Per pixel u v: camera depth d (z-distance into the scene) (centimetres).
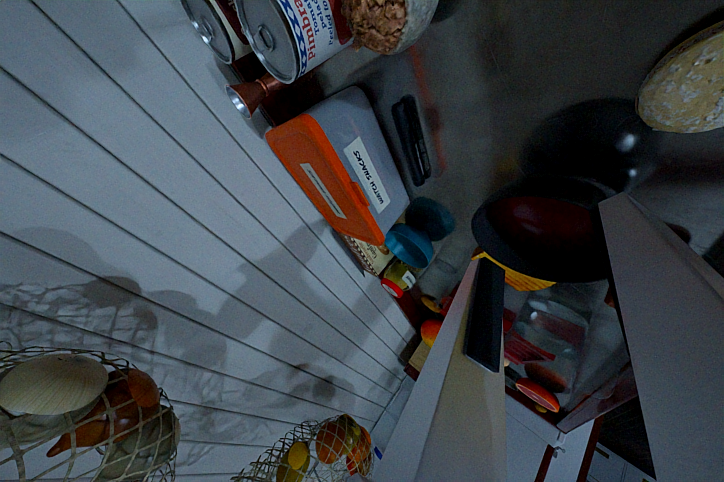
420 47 21.8
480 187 29.2
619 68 14.9
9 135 24.6
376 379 93.4
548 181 17.6
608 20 13.8
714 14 11.6
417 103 26.4
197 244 38.9
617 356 35.9
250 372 52.7
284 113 41.3
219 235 40.8
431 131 27.9
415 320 99.7
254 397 55.3
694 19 12.0
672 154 16.1
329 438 49.9
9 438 15.4
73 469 35.9
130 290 34.8
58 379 18.1
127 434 22.4
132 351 36.9
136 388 23.1
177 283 38.5
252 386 54.1
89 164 28.8
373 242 39.0
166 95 31.8
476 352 5.2
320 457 49.1
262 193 43.8
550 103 18.5
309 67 21.4
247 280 46.4
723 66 11.1
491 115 22.1
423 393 5.0
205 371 45.7
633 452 277.6
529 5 15.4
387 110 30.0
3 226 25.9
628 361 30.4
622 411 221.6
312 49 19.8
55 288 29.7
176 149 33.9
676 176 16.8
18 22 23.3
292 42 18.0
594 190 16.1
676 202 17.8
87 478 37.7
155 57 30.1
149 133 31.6
